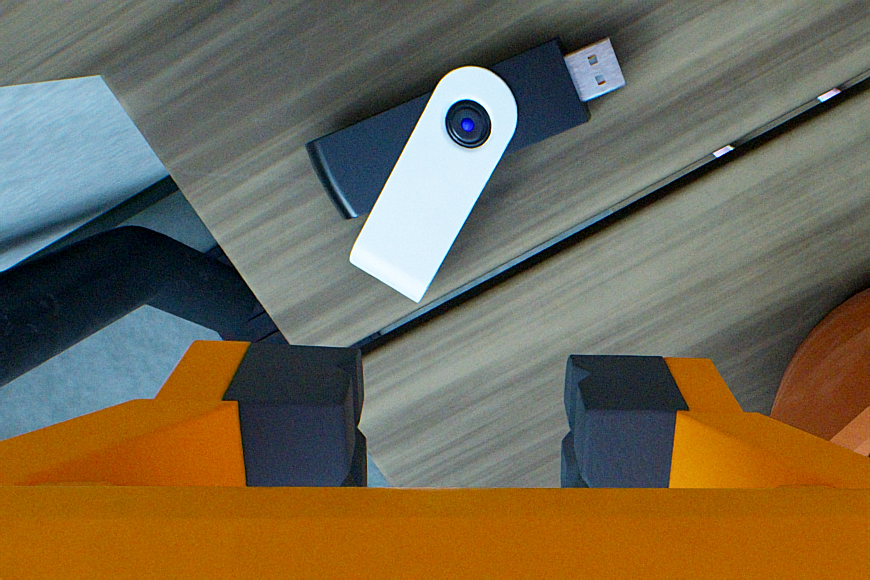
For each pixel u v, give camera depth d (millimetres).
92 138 536
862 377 176
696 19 267
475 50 268
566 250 293
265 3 261
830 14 267
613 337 303
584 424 89
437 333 300
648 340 304
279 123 273
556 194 284
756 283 298
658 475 93
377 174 265
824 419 175
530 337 302
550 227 288
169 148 275
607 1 264
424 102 258
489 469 320
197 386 83
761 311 302
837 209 290
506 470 320
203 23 262
